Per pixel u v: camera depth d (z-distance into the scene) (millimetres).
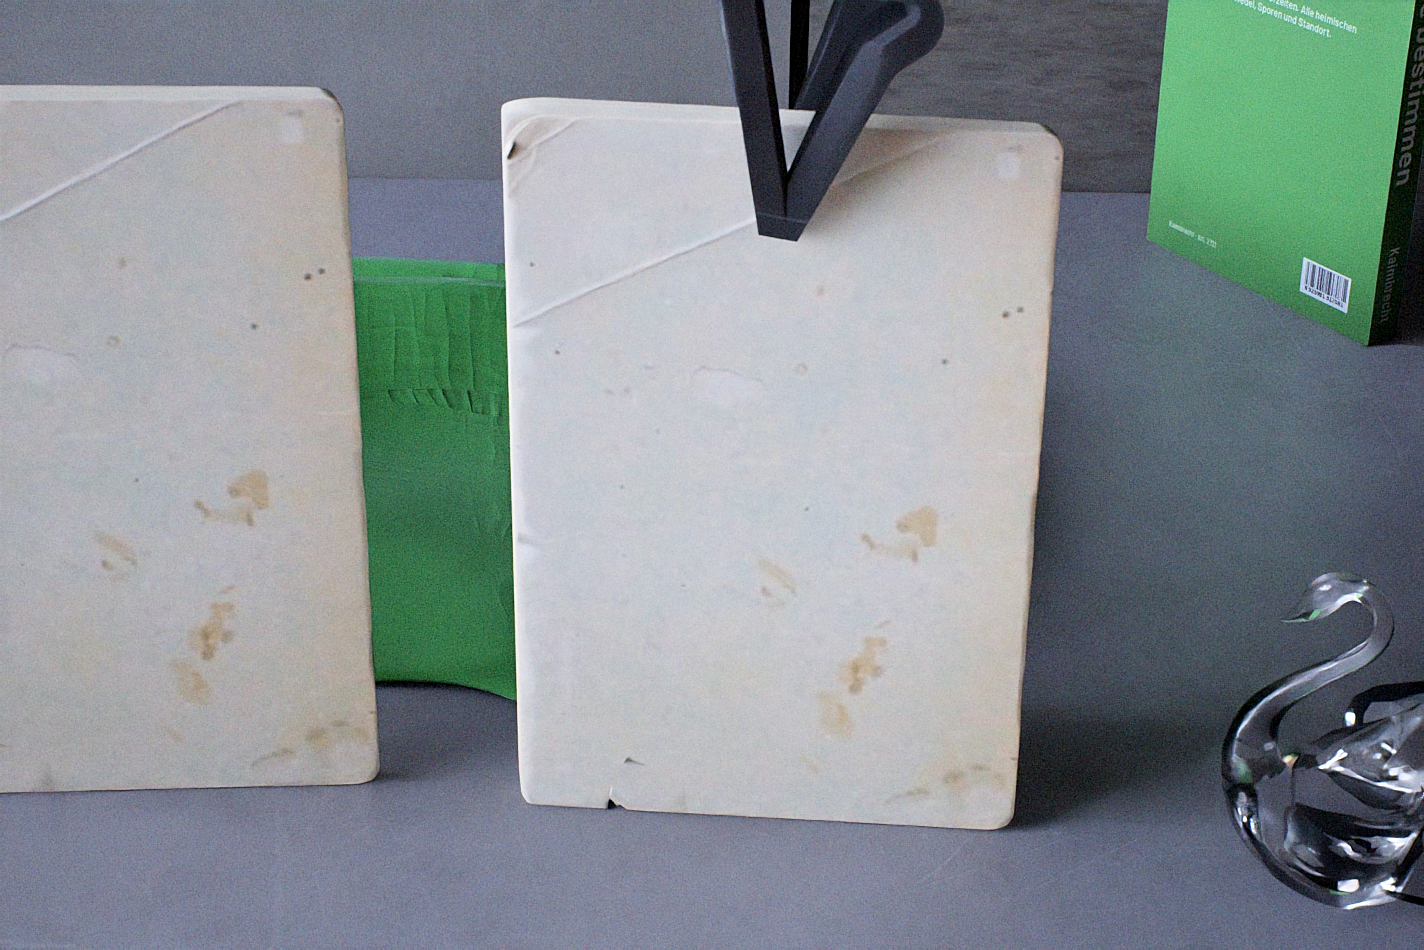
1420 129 1036
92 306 725
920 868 769
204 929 741
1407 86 1021
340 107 704
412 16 1179
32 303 724
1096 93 1187
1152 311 1096
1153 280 1123
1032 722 834
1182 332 1080
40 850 772
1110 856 775
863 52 659
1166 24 1116
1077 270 1131
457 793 798
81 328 728
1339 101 1048
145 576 764
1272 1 1064
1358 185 1051
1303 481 972
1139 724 834
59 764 792
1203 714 839
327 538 762
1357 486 969
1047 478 972
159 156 707
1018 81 1186
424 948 735
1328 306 1082
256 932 740
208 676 781
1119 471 977
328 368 738
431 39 1183
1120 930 745
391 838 778
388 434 972
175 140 705
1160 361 1056
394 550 893
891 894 758
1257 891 761
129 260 720
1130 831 785
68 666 776
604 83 1191
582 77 1190
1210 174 1117
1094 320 1088
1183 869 770
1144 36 1175
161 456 747
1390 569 918
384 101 1197
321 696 786
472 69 1189
